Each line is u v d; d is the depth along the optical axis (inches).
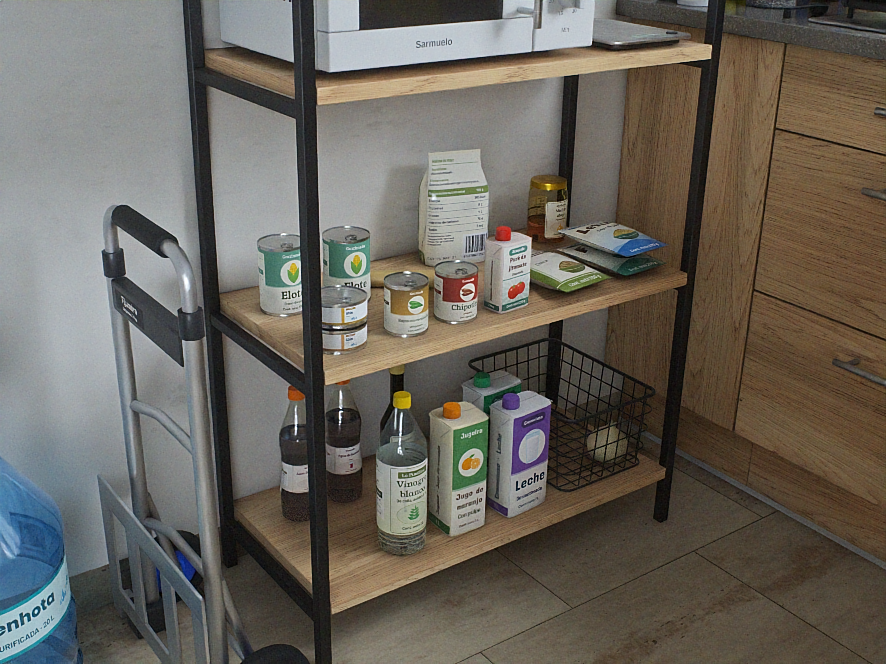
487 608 71.74
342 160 70.79
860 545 77.77
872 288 69.51
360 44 53.69
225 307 67.57
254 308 66.45
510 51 59.25
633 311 87.94
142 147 62.62
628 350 89.41
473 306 64.89
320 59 53.58
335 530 71.35
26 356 62.65
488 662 66.88
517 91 77.38
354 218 72.83
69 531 68.00
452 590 73.45
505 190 79.77
